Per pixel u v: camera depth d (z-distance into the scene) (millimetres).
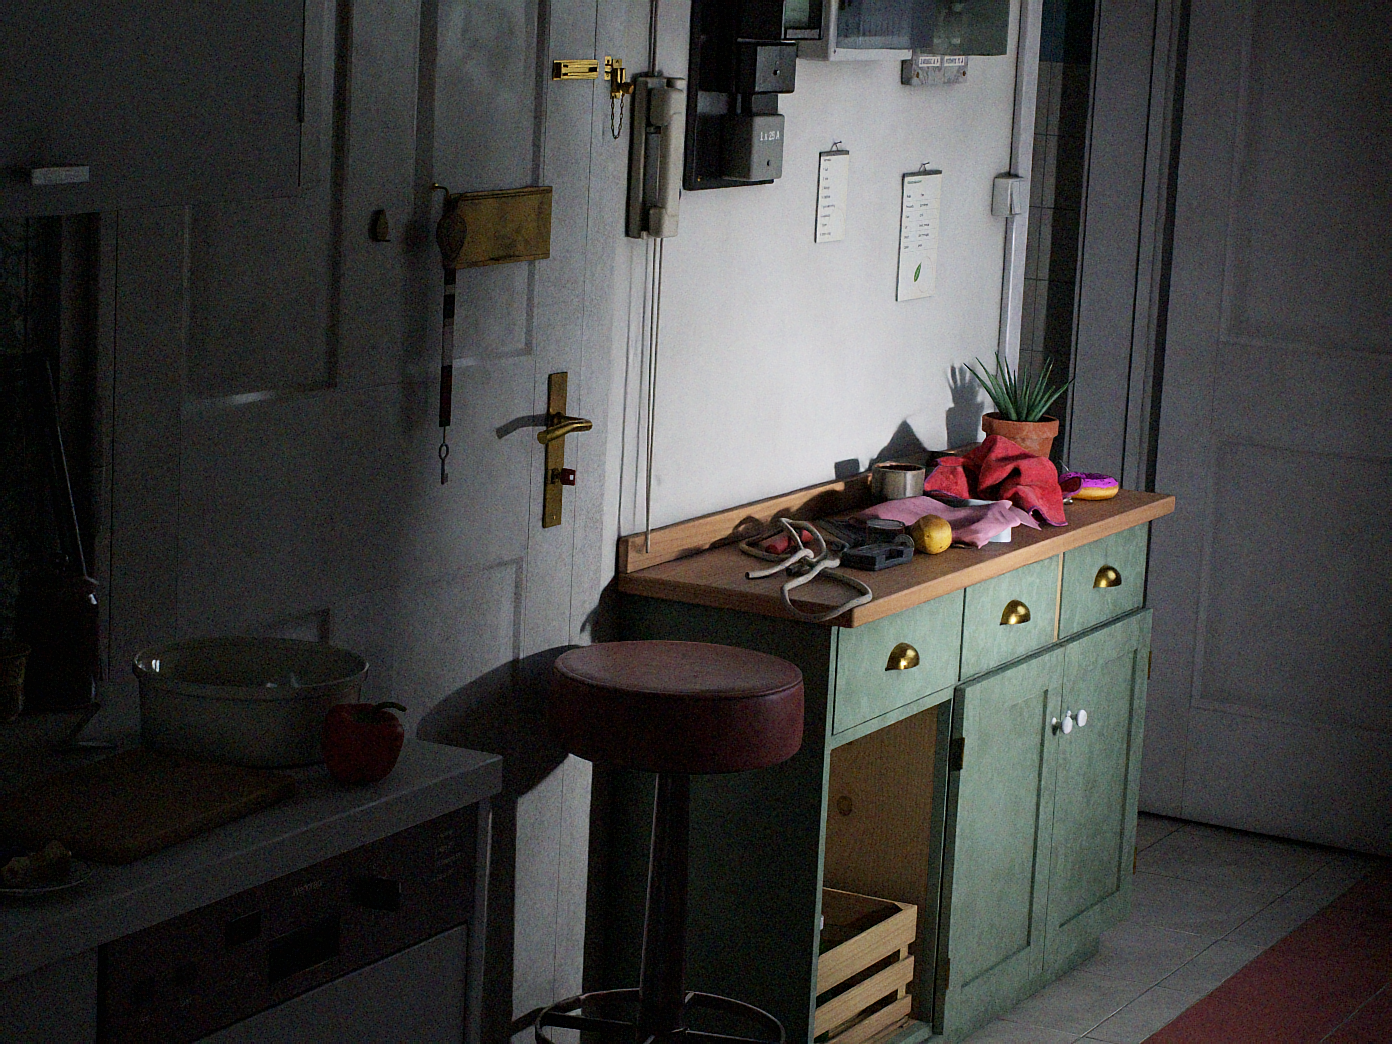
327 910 3164
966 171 5715
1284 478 6586
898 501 5203
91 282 3621
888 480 5332
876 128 5378
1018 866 5370
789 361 5207
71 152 3087
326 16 3937
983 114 5748
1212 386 6633
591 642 4719
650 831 4845
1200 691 6739
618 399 4740
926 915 5145
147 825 2996
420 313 4201
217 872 2969
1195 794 6763
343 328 4043
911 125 5494
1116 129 6714
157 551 3770
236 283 3845
